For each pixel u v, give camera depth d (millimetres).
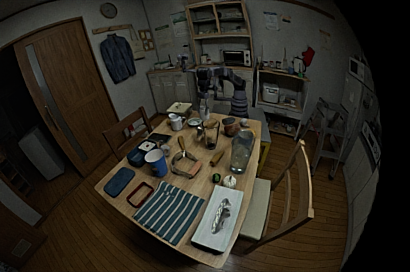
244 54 1265
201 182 568
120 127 1041
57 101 1283
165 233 425
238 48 1464
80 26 1166
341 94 572
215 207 414
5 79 1968
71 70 1312
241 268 585
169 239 403
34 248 851
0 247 439
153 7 1678
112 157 2011
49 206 1440
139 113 1144
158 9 1672
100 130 1854
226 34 1258
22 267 584
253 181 488
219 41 1562
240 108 1043
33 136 1465
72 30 1117
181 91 2079
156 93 2408
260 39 1181
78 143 1622
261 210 562
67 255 881
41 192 1693
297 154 447
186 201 505
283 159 1184
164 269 752
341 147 498
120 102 1995
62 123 1404
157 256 853
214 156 632
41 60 979
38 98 1089
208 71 558
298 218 253
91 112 1682
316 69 798
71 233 1101
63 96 1330
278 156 1243
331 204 466
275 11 744
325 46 465
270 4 715
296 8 465
